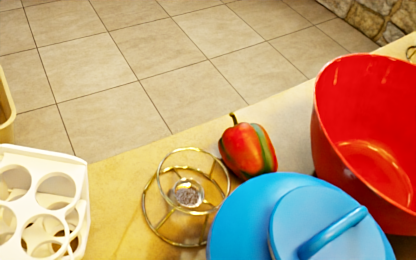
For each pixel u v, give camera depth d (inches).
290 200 11.29
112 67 77.46
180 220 17.93
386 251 10.34
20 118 65.22
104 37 86.01
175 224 17.75
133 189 19.44
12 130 56.05
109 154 59.49
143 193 19.11
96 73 75.80
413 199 17.72
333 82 20.82
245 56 81.23
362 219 10.00
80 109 67.55
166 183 19.77
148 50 82.43
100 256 16.32
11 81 73.01
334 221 10.54
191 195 18.20
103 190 19.35
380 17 82.83
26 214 12.21
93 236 17.16
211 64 78.85
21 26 88.68
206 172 20.36
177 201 17.48
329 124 21.52
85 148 60.36
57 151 59.66
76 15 93.25
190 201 17.92
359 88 21.37
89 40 84.92
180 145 21.96
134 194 19.18
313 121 17.73
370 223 10.36
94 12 94.60
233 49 83.26
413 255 15.42
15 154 14.32
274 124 23.30
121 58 79.94
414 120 19.87
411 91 20.04
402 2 76.44
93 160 58.43
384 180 19.13
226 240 11.47
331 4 96.22
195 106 68.72
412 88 19.98
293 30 89.86
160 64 78.59
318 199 11.25
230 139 19.61
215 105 68.96
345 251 9.68
